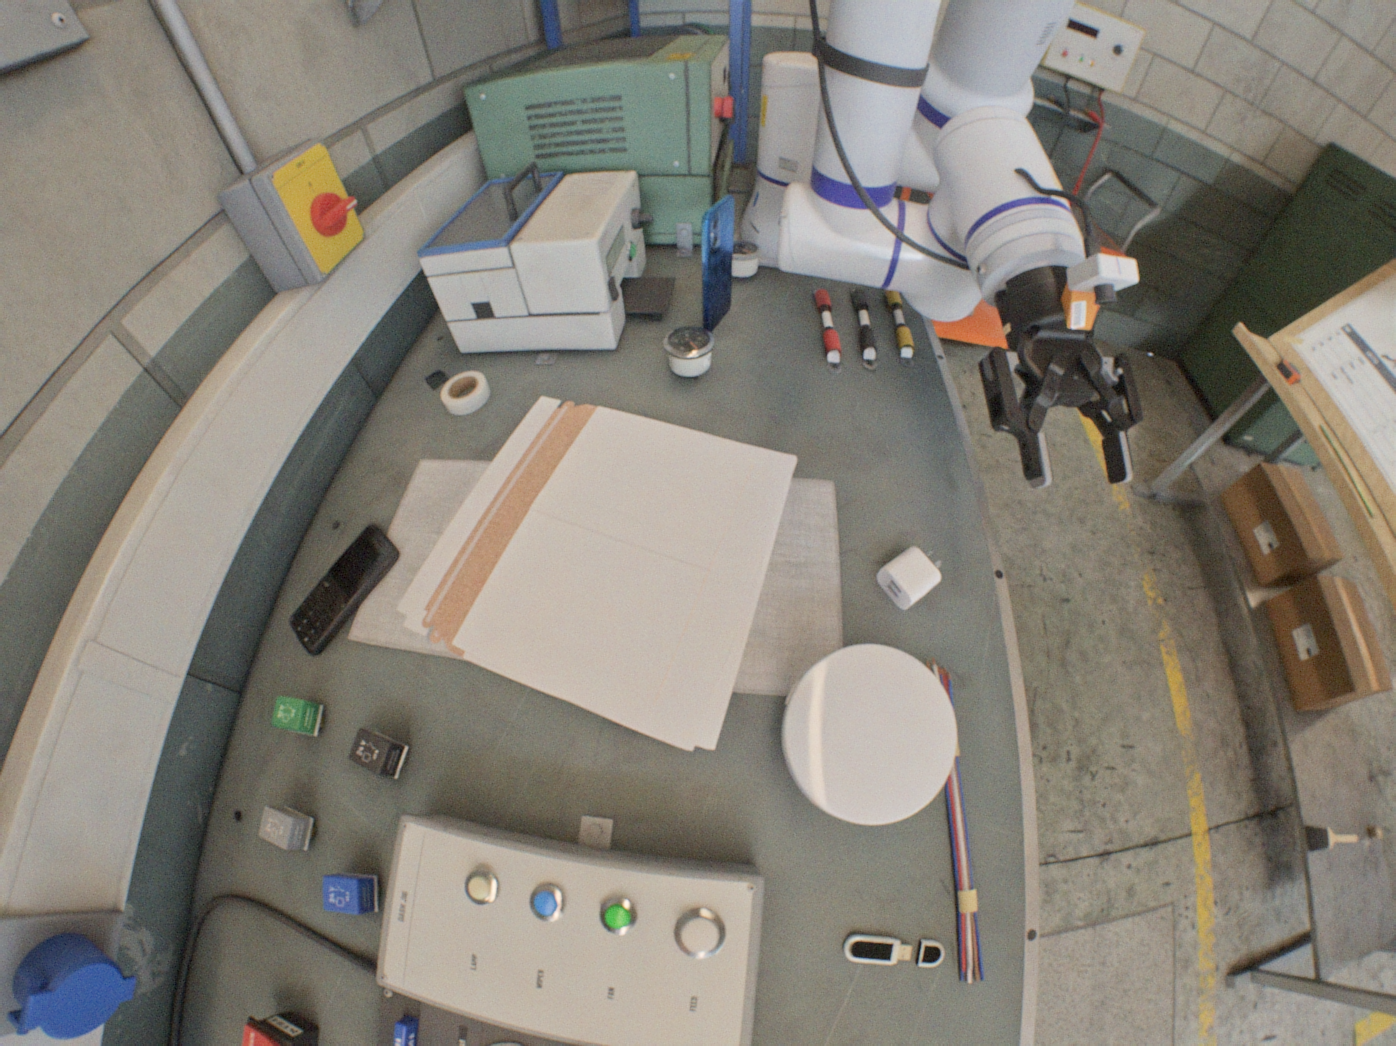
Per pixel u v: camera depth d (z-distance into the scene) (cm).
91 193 15.0
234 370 29.5
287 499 41.8
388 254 45.8
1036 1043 73.7
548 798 32.9
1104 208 150.6
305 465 44.0
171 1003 19.3
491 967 22.3
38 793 13.0
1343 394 71.8
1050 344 30.3
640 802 33.0
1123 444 29.3
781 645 38.9
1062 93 116.3
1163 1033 67.3
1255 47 71.6
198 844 27.4
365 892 26.1
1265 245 129.4
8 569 14.2
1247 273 144.0
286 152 27.8
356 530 44.7
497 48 59.2
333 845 29.7
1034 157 27.8
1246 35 70.0
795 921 28.6
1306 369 82.2
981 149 29.4
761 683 37.3
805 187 41.7
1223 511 122.9
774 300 62.8
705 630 38.9
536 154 56.0
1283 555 98.4
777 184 58.9
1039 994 80.5
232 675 34.6
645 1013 21.4
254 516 37.4
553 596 40.5
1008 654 38.0
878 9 22.4
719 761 34.5
